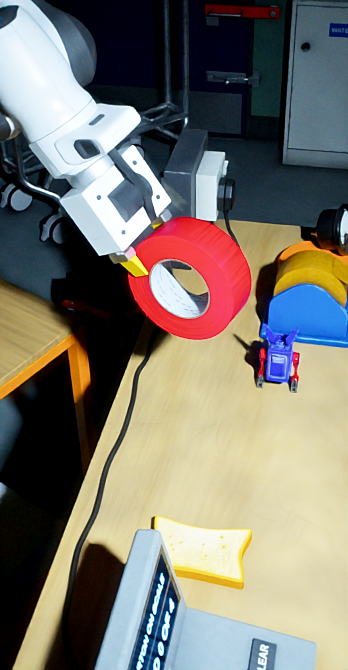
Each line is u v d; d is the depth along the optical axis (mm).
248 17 3493
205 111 3774
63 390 2591
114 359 2600
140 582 850
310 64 3352
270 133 3778
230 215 3330
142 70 3718
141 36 3628
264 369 1342
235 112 3749
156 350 1382
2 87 947
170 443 1226
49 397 2569
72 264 3097
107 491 1160
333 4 3199
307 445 1218
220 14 3426
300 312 1362
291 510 1130
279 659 944
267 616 1011
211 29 3551
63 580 1054
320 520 1117
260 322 1432
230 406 1281
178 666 919
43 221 3322
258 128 3775
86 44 1051
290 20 3466
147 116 3843
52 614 1018
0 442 2432
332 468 1184
